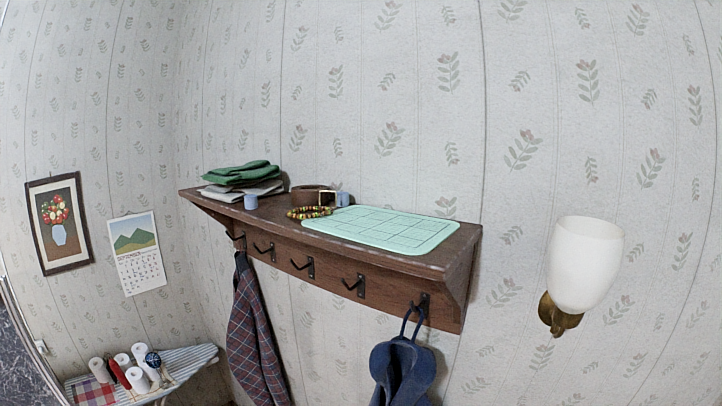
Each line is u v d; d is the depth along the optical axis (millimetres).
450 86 498
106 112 945
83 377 671
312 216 529
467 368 552
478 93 470
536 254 448
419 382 496
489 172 483
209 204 664
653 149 284
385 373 532
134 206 1148
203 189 794
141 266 1178
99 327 911
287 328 919
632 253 327
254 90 824
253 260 961
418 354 506
